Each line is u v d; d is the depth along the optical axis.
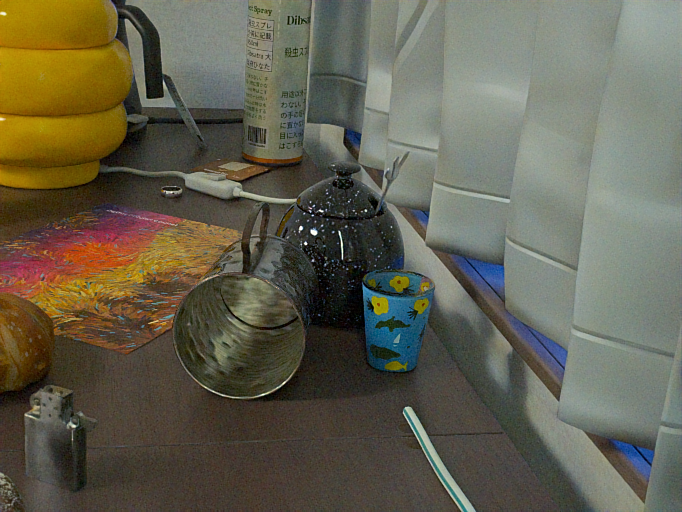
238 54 1.551
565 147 0.790
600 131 0.657
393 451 0.716
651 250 0.652
